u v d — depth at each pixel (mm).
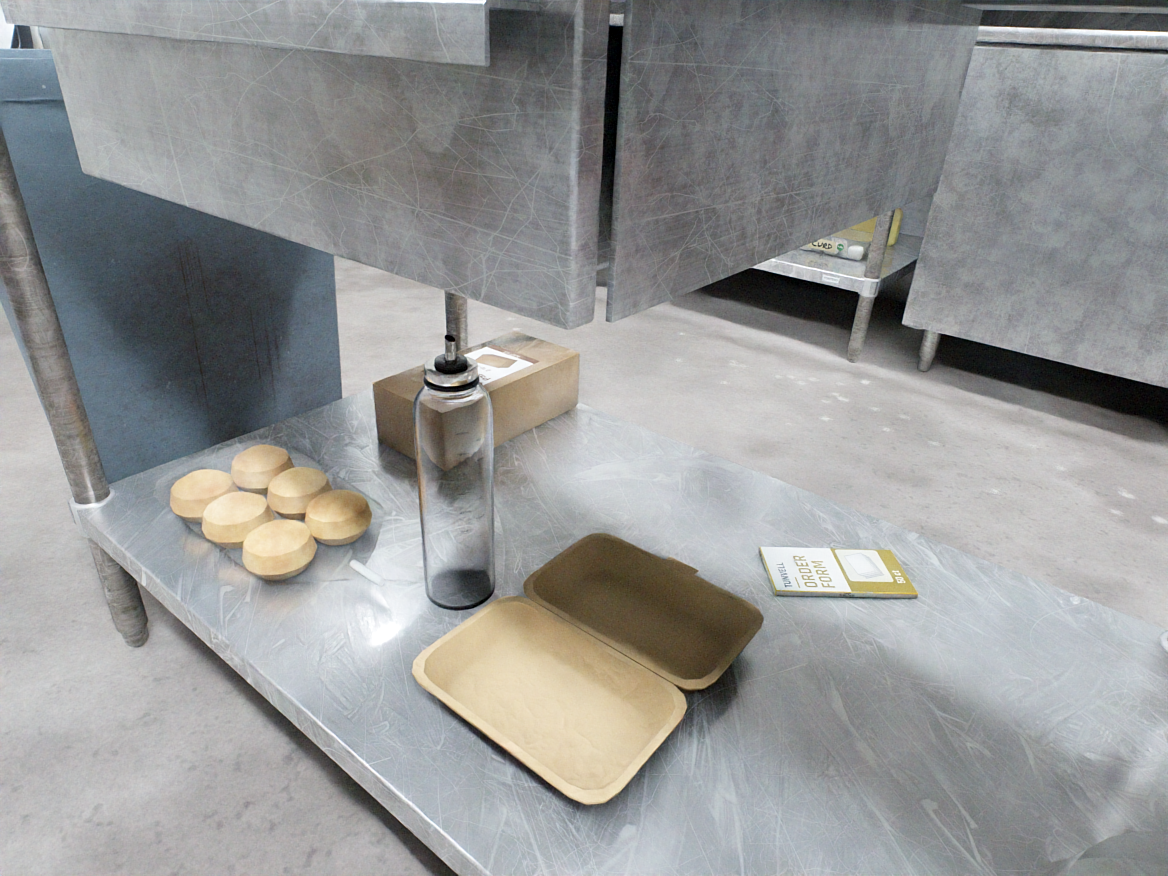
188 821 864
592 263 332
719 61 349
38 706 996
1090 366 1820
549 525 983
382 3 295
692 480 1100
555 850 593
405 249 385
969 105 1790
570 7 278
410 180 365
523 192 323
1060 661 805
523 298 345
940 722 724
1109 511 1549
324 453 1120
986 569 942
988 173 1814
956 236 1904
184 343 1271
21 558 1260
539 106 302
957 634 835
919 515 1503
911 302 2029
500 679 742
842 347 2324
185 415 1320
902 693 754
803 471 1637
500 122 318
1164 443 1838
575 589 868
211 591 841
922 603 879
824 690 753
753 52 370
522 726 694
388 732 684
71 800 880
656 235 354
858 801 644
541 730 691
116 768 920
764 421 1845
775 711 727
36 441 1601
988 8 620
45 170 1029
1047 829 629
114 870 811
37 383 893
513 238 336
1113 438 1850
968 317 1953
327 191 410
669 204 354
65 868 810
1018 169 1773
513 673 750
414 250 381
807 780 660
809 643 811
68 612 1153
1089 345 1806
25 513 1372
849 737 703
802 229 489
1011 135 1758
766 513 1032
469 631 758
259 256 1320
